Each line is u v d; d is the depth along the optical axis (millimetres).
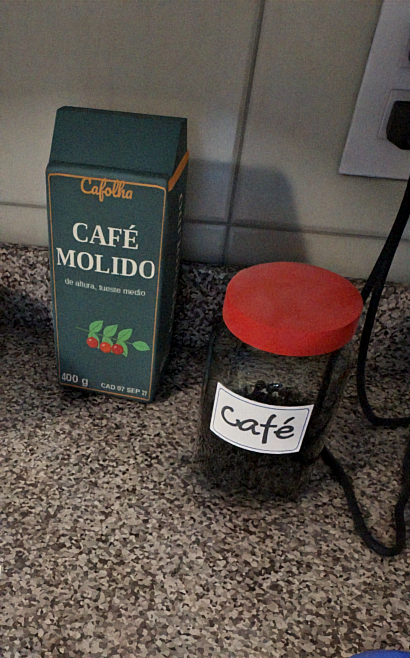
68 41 429
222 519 438
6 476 465
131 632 382
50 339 574
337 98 421
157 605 394
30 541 426
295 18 395
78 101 454
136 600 396
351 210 470
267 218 487
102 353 492
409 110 395
